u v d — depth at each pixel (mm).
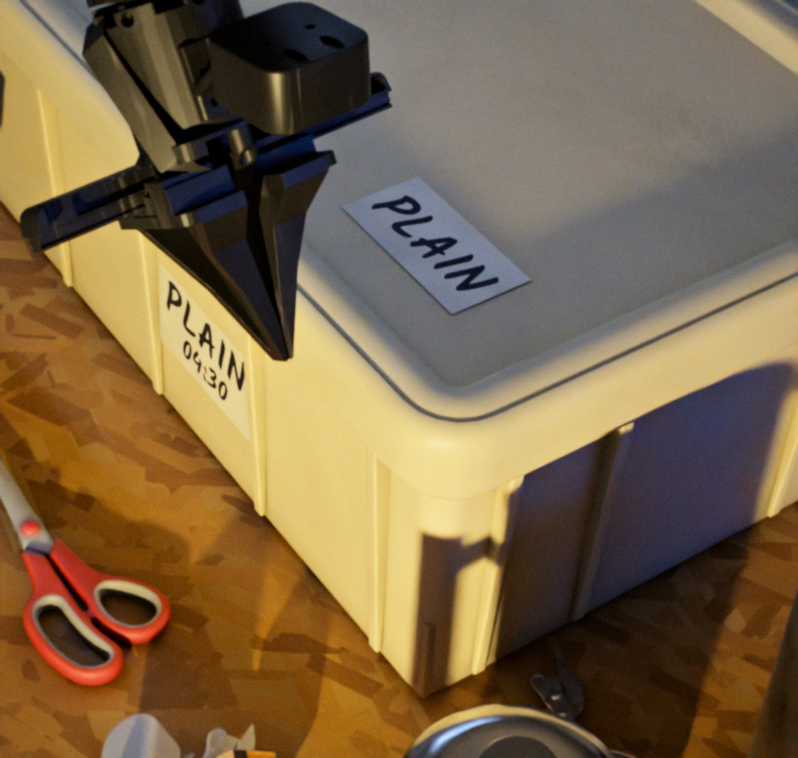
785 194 1051
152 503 1159
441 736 810
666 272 998
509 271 990
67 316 1275
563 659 1089
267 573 1124
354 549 1050
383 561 1018
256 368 1055
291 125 688
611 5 1180
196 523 1149
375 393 910
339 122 806
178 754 1003
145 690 1058
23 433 1195
